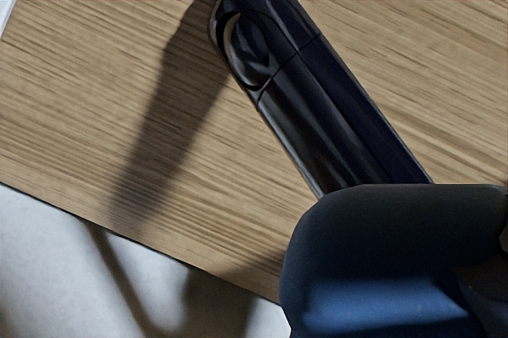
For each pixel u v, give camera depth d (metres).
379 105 0.259
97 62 0.279
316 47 0.217
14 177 0.349
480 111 0.249
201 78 0.271
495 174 0.268
